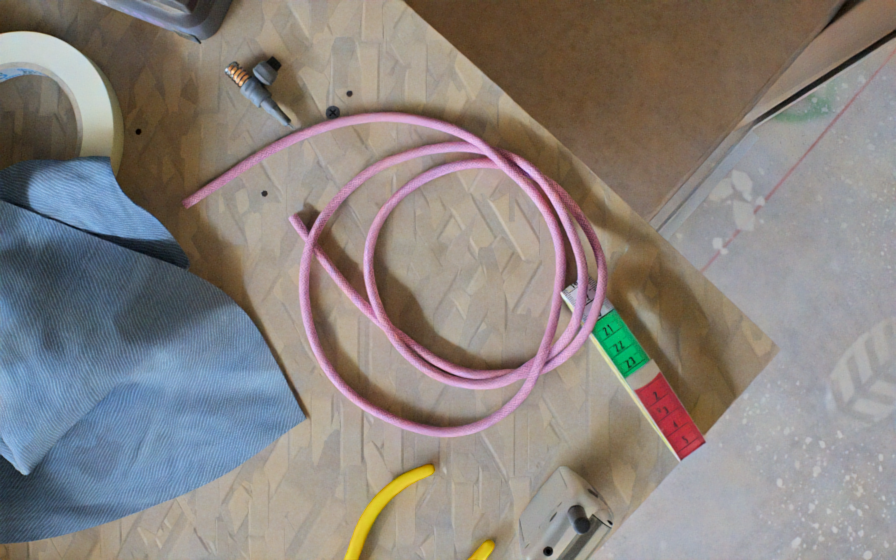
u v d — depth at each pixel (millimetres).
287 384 538
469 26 855
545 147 543
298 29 546
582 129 852
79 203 511
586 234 535
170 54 545
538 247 541
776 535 1347
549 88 853
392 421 533
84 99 526
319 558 536
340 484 537
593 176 542
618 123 852
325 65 545
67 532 528
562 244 536
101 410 537
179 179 543
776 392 1354
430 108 544
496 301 540
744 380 538
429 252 541
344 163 543
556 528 451
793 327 1357
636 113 852
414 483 537
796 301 1358
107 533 537
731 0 855
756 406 1353
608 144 851
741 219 1361
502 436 538
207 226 542
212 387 537
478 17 855
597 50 854
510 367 539
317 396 539
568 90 853
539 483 537
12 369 496
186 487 535
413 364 534
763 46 854
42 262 513
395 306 540
